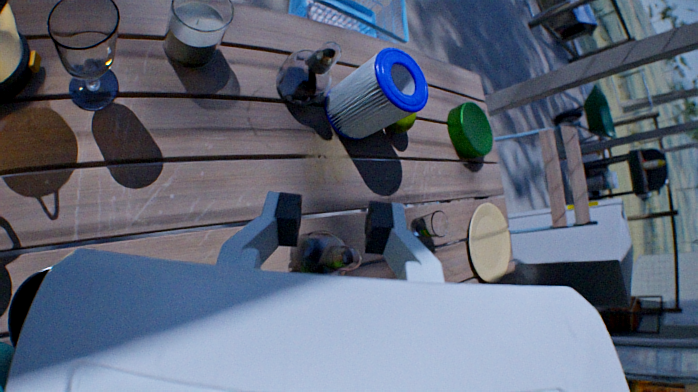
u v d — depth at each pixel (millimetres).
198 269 94
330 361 81
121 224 332
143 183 351
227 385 72
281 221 126
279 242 136
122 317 78
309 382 76
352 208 538
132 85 347
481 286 105
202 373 73
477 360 85
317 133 512
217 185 409
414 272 114
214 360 76
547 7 3937
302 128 496
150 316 80
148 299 83
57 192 287
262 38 466
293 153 483
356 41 587
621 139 2492
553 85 1061
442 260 662
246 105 443
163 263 93
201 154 399
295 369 78
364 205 554
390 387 78
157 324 79
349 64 573
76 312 75
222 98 432
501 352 88
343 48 565
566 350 90
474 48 2366
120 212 332
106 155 325
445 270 665
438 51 2031
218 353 77
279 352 80
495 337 91
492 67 2511
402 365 82
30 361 61
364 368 81
